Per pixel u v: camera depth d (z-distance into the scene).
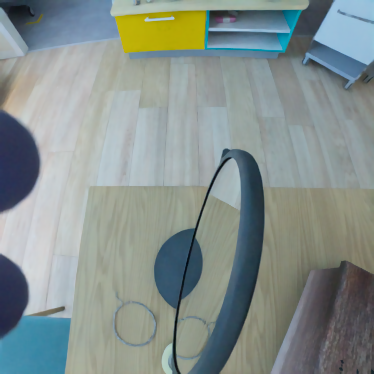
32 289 1.099
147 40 1.521
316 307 0.287
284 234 0.390
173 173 1.294
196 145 1.353
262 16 1.437
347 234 0.376
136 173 1.314
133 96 1.558
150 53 1.685
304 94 1.457
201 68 1.623
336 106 1.398
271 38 1.561
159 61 1.694
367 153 1.238
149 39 1.512
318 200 0.408
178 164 1.313
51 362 0.566
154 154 1.353
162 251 0.387
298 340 0.286
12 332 0.604
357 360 0.221
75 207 1.265
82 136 1.459
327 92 1.454
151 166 1.323
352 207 0.395
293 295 0.348
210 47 1.550
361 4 1.110
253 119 1.398
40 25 2.187
